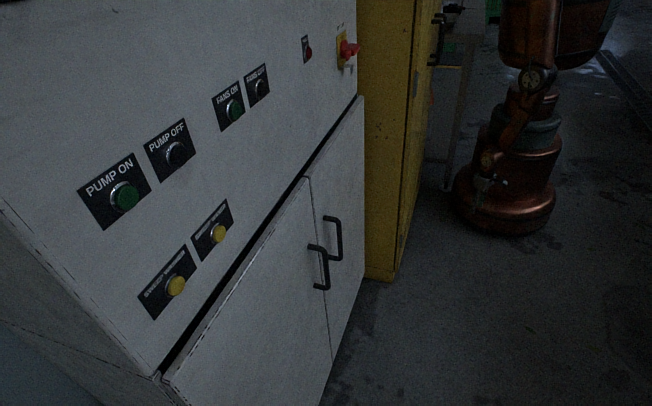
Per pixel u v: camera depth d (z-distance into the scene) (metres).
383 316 1.465
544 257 1.649
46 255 0.260
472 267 1.634
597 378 1.212
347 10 0.808
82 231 0.283
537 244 1.716
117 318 0.330
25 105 0.231
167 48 0.334
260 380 0.633
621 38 4.198
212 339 0.459
